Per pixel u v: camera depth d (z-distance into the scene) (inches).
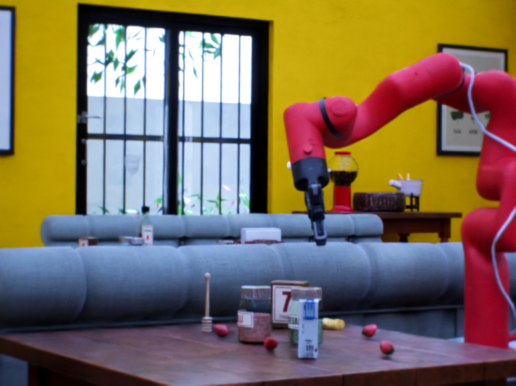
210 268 105.26
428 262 117.51
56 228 216.07
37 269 97.31
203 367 76.44
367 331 91.99
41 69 254.76
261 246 109.75
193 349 84.93
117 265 100.93
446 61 106.59
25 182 253.21
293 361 79.50
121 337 91.29
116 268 100.75
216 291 105.51
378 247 115.81
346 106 103.49
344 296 112.94
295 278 109.42
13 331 98.55
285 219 240.95
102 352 82.88
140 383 72.38
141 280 101.65
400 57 302.29
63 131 257.38
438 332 121.42
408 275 115.97
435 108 308.03
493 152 107.76
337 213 269.78
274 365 77.62
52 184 256.24
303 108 104.04
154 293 102.39
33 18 253.76
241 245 109.21
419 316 120.27
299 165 102.32
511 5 320.64
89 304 99.91
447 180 310.21
